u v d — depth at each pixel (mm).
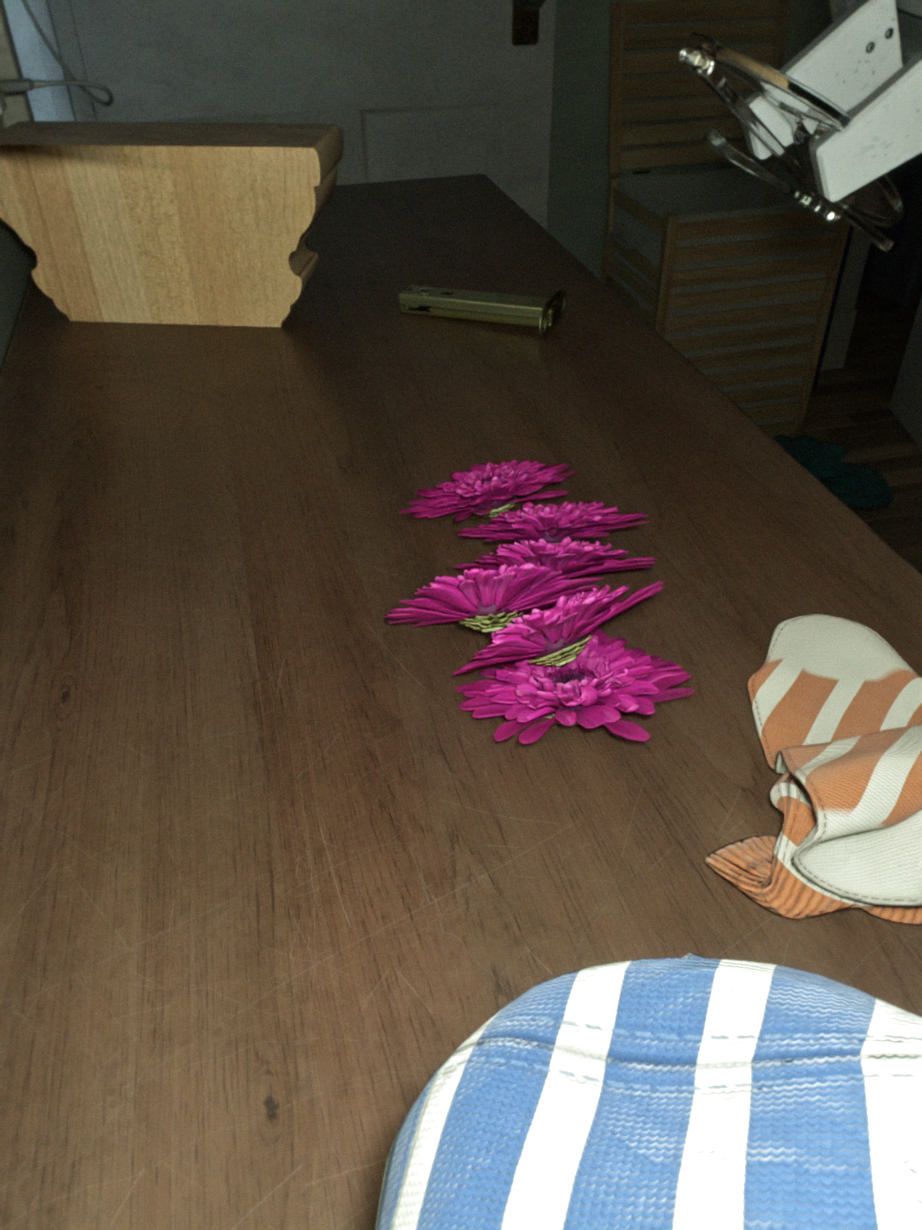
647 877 325
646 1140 135
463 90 1880
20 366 672
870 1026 138
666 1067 146
